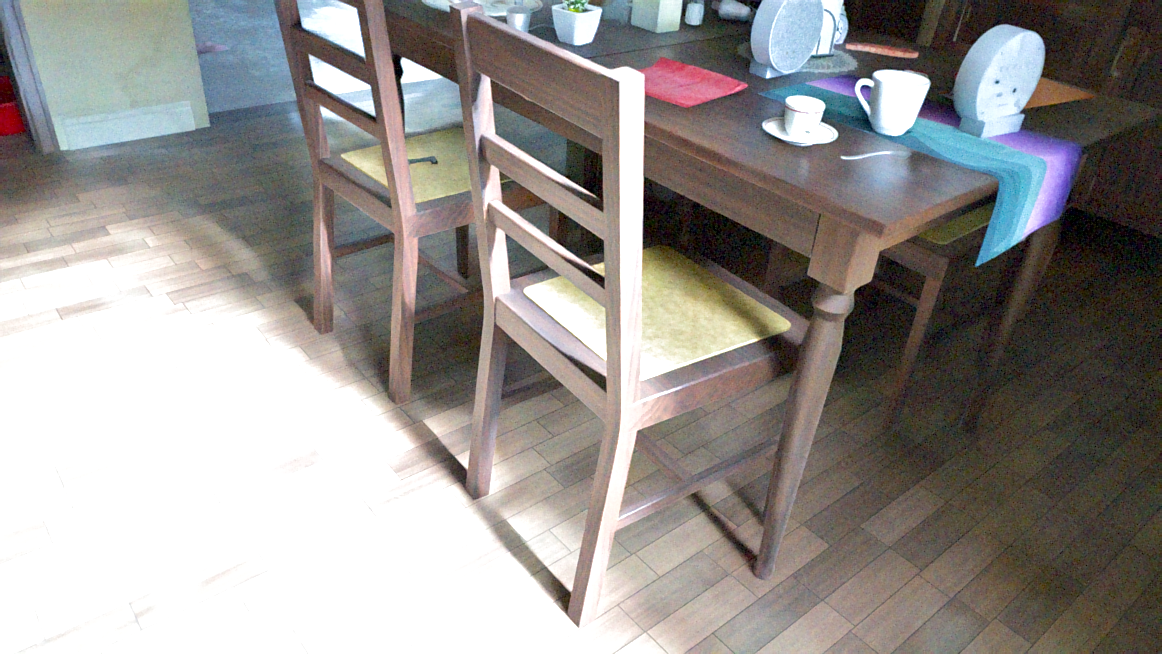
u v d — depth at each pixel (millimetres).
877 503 1721
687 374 1274
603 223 1066
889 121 1286
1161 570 1615
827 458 1830
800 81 1539
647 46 1682
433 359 2047
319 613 1410
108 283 2245
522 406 1914
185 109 3160
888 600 1511
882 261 2296
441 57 1796
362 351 2056
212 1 4957
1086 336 2340
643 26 1802
